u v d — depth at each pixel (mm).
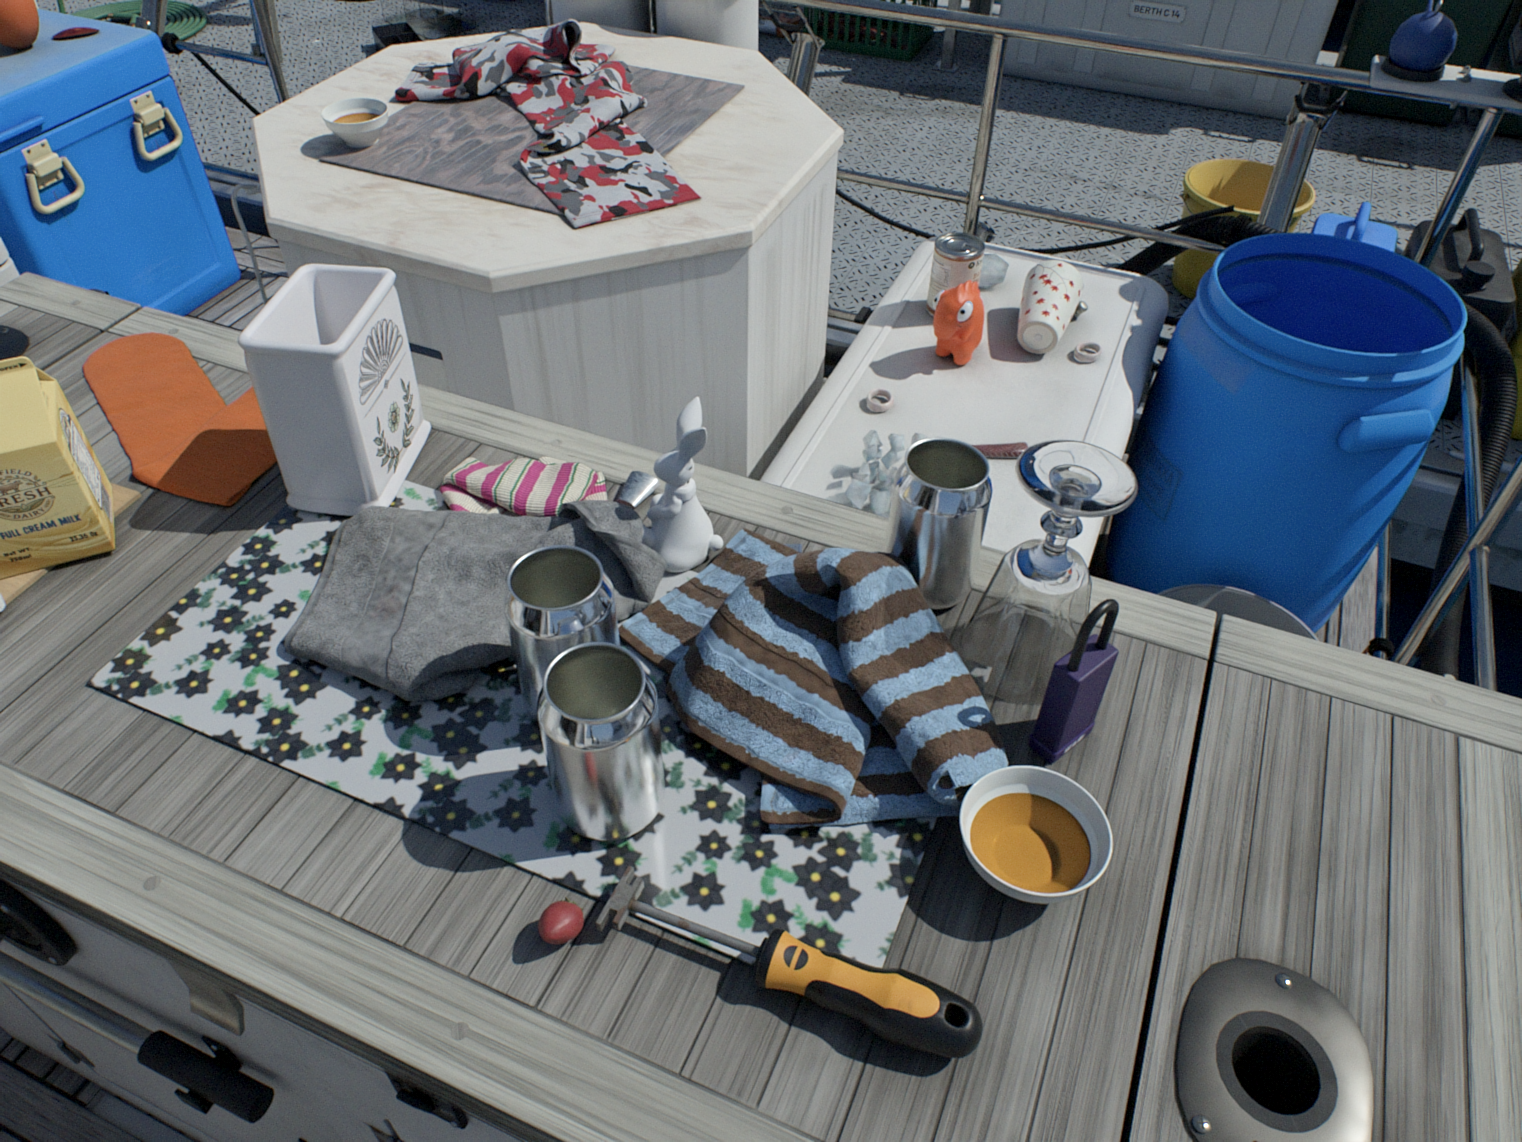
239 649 755
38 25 2207
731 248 1298
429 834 655
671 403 1424
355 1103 792
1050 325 1569
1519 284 2304
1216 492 1583
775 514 862
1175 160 3238
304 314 840
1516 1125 541
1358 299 1672
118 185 2331
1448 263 2236
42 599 791
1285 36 3303
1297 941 610
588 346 1321
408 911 619
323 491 839
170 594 796
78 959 867
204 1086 837
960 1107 546
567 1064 559
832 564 677
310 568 812
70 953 828
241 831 655
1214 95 3487
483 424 943
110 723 712
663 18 1771
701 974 594
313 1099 846
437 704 722
